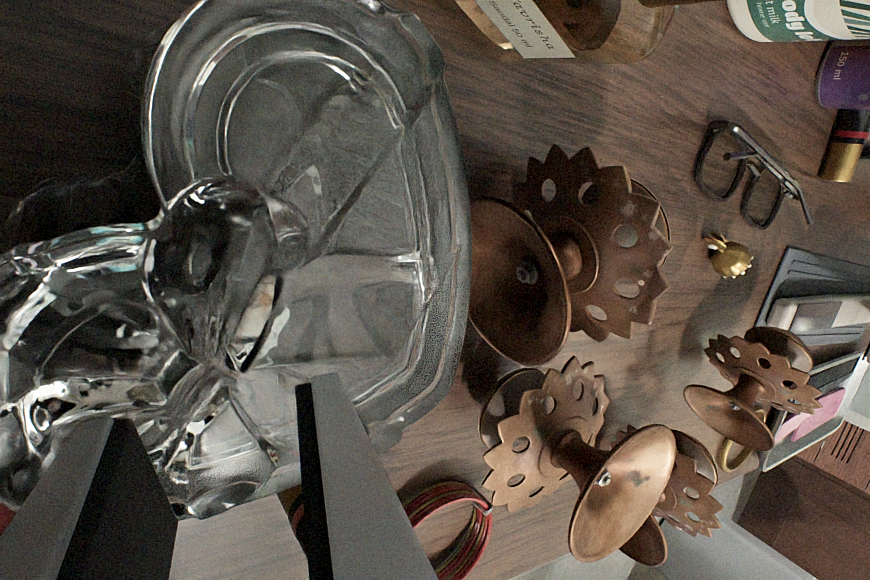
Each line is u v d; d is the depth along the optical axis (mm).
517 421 197
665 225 181
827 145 364
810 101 328
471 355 233
